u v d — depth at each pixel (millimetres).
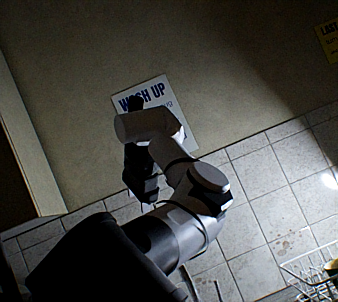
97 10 1560
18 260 1448
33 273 495
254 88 1538
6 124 1213
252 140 1509
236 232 1471
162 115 939
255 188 1490
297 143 1511
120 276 477
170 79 1536
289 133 1514
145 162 970
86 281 482
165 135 876
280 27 1565
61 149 1500
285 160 1503
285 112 1530
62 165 1494
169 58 1545
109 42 1547
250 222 1476
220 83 1538
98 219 511
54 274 507
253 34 1561
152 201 1039
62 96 1522
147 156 959
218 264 1459
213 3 1571
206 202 683
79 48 1543
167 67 1541
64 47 1542
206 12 1567
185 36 1555
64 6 1559
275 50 1555
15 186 1164
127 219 1469
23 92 1521
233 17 1566
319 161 1505
